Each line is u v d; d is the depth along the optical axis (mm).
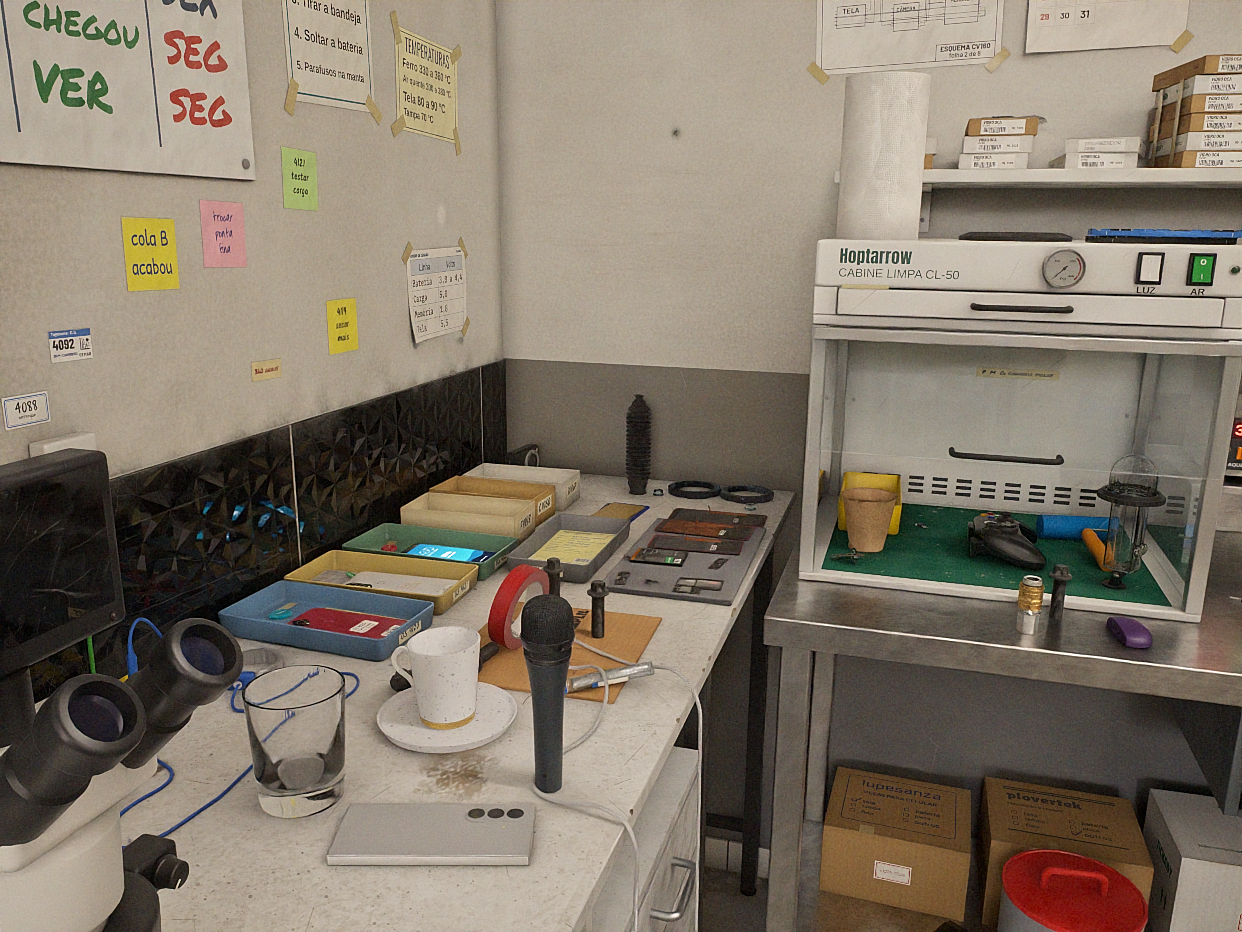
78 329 975
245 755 922
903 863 1648
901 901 1666
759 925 1926
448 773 896
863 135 1282
